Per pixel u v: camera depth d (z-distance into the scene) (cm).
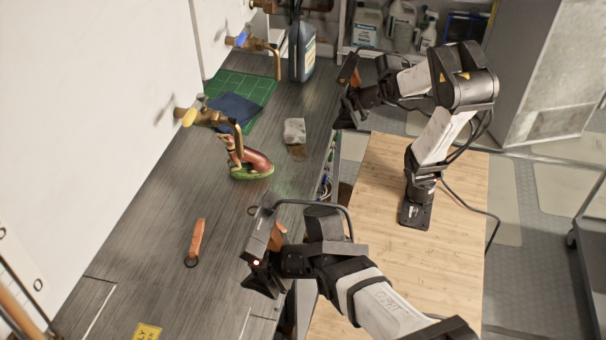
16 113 45.2
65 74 51.0
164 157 131.4
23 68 45.1
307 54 150.1
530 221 224.7
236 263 106.5
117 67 60.1
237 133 77.6
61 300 56.9
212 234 112.3
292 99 150.3
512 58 238.4
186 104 82.1
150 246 109.9
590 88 240.6
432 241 108.6
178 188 123.0
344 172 248.3
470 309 96.5
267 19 163.0
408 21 309.0
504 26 240.9
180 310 97.6
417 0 320.3
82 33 52.5
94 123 57.4
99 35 55.5
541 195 236.2
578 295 196.7
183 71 78.8
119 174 64.8
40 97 47.9
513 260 209.0
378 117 281.0
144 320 96.0
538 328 186.4
